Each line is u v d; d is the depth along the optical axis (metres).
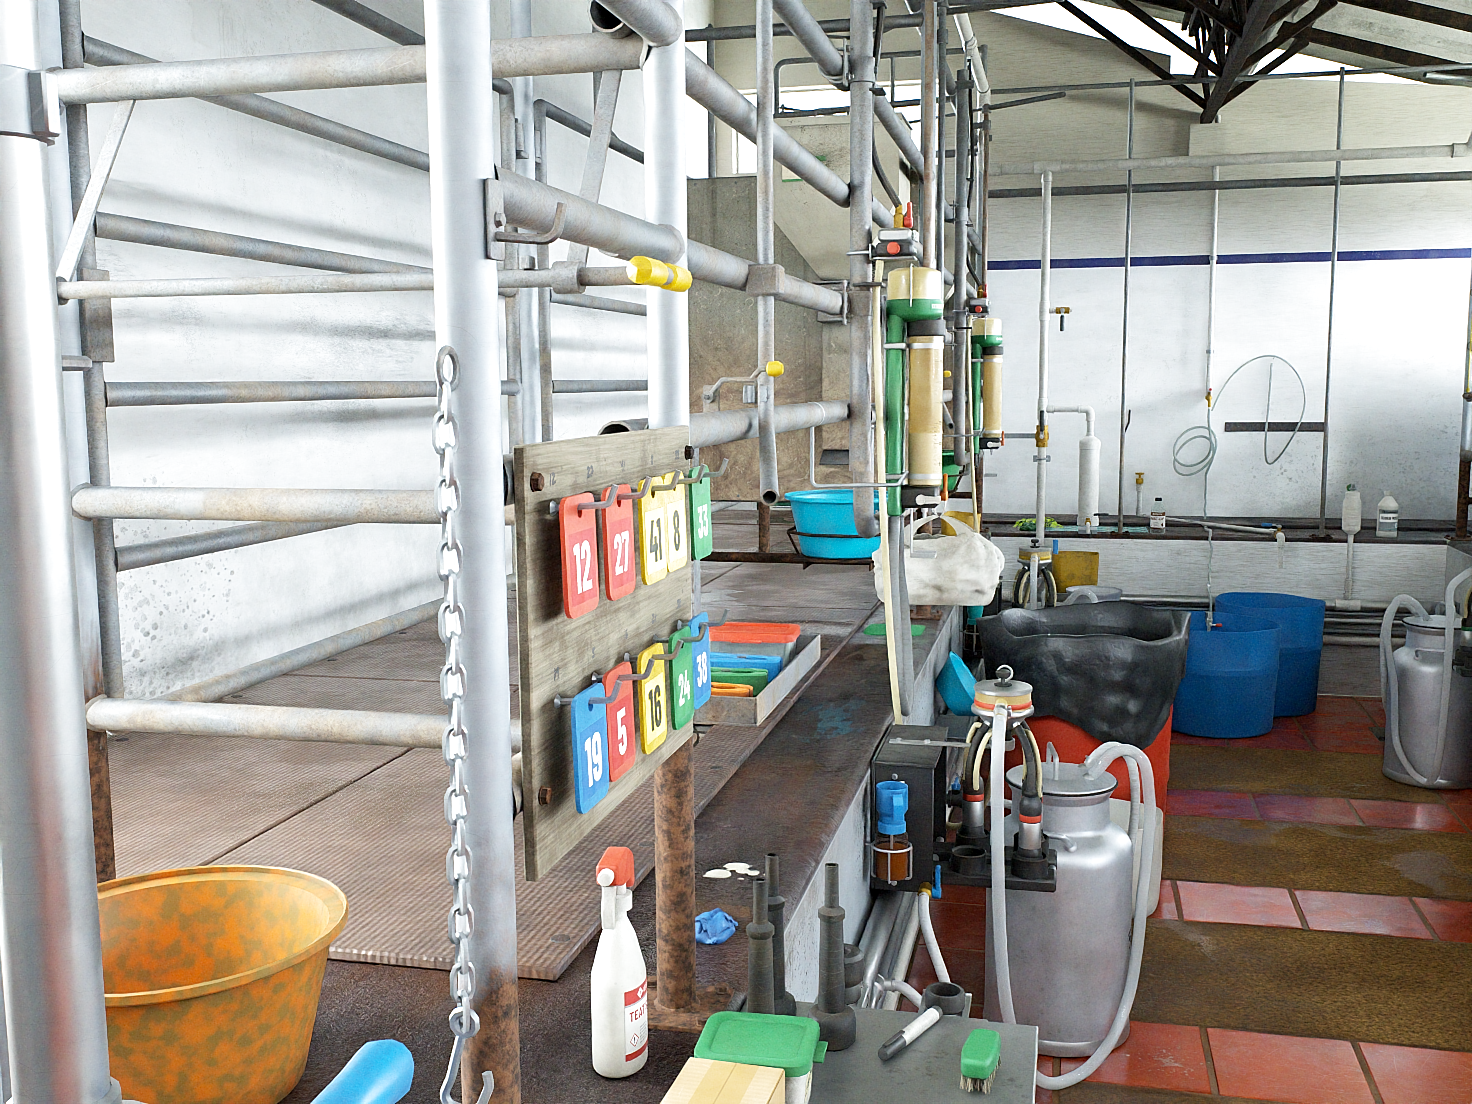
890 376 3.192
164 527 3.162
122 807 2.474
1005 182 7.539
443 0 1.023
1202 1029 3.263
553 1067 1.561
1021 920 3.127
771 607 4.595
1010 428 7.694
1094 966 3.104
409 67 1.616
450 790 1.070
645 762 1.442
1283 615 6.142
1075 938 3.089
